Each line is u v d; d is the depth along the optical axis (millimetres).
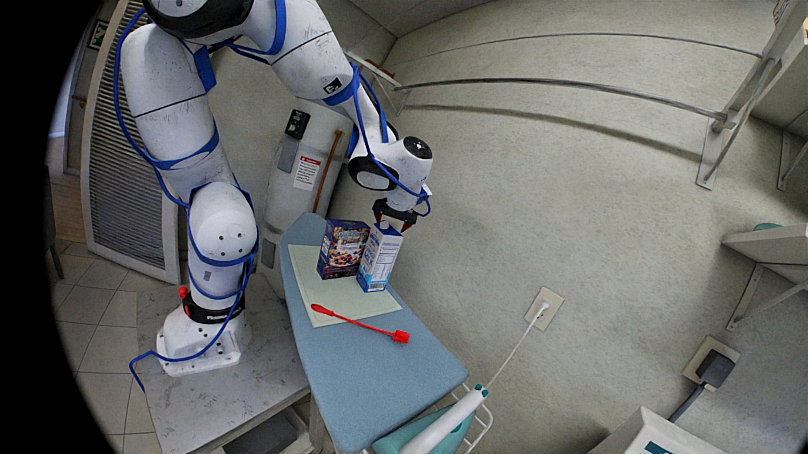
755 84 127
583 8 514
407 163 388
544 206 553
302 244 690
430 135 905
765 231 142
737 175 246
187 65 108
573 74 534
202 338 203
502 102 690
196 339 193
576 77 528
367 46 1351
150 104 83
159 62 73
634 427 208
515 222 601
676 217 340
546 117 580
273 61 182
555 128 559
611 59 457
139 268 498
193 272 197
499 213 638
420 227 846
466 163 749
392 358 428
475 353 603
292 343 386
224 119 862
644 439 175
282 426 393
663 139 369
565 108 544
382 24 1319
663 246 352
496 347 565
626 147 430
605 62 469
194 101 134
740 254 230
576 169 509
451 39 963
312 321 409
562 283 490
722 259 258
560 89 559
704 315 262
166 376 124
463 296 669
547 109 581
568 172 523
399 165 391
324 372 309
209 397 161
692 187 320
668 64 350
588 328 426
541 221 553
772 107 150
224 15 90
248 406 199
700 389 206
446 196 784
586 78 507
